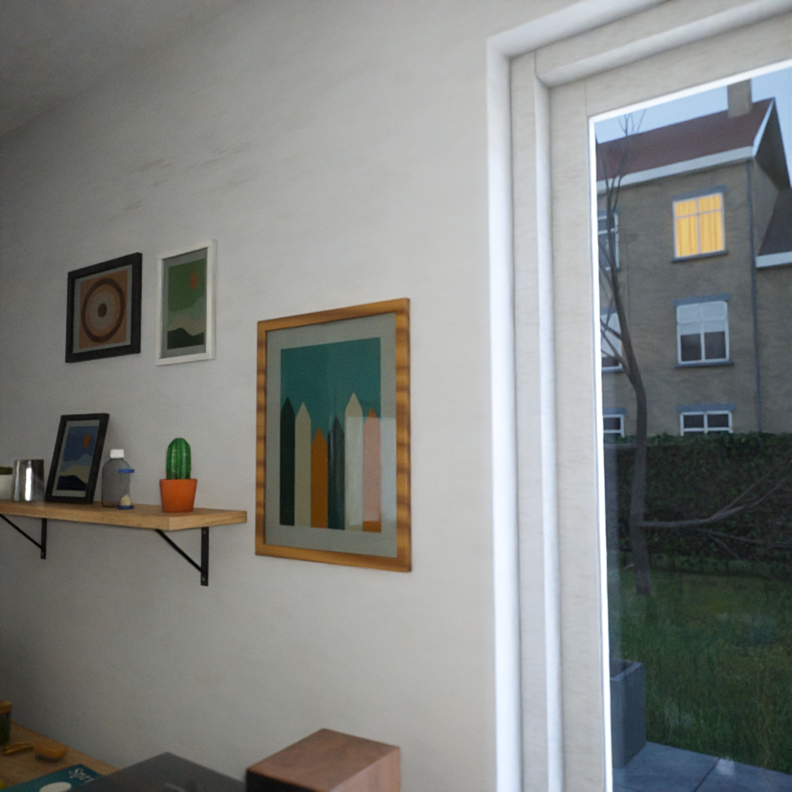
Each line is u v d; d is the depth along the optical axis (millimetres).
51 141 2215
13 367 2276
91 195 2059
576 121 1332
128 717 1812
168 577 1748
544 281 1309
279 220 1587
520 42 1304
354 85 1477
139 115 1937
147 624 1787
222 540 1639
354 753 1162
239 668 1581
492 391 1244
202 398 1710
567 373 1314
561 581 1298
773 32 1140
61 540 2048
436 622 1285
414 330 1351
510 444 1286
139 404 1861
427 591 1300
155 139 1886
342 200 1479
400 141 1397
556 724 1259
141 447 1845
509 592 1257
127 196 1949
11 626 2190
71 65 1980
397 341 1353
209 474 1679
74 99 2146
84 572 1968
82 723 1932
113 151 2003
